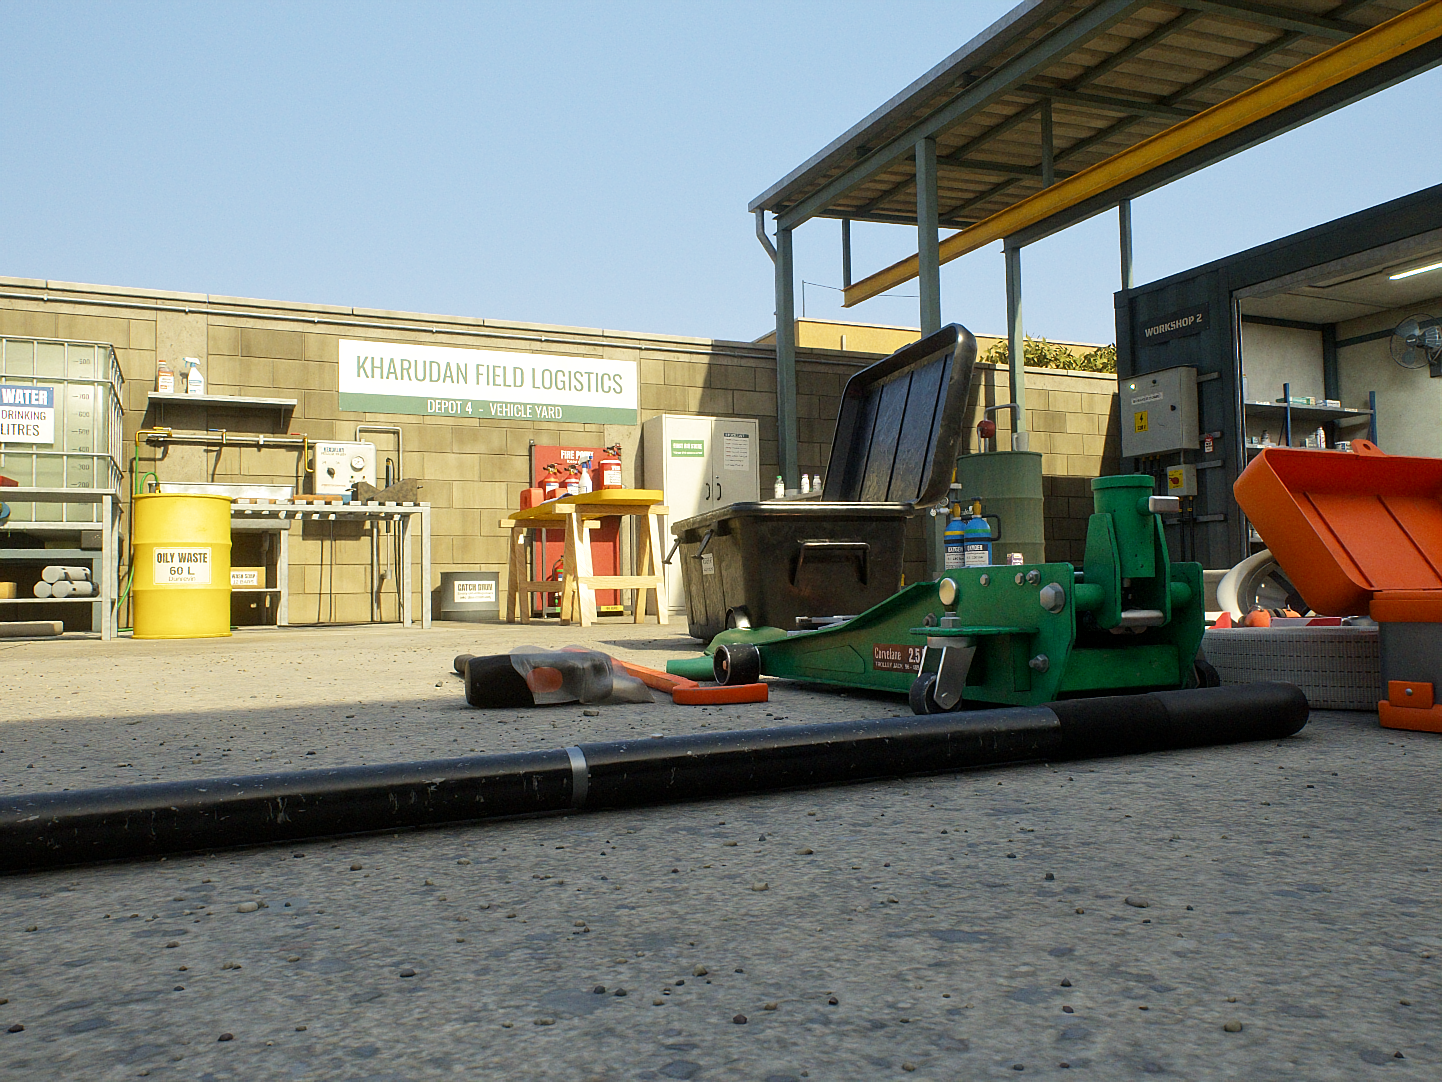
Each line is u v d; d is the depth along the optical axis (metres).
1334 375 9.679
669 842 0.586
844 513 2.521
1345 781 0.729
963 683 1.092
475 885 0.505
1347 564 1.130
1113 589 1.064
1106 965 0.381
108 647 3.742
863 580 2.547
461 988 0.371
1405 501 1.256
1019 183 8.952
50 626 5.548
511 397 8.347
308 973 0.389
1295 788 0.708
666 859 0.548
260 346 7.631
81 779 0.843
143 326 7.335
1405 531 1.210
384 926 0.444
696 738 0.706
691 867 0.531
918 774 0.791
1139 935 0.413
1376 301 8.998
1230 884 0.482
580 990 0.367
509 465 8.320
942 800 0.690
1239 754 0.856
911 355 2.943
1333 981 0.361
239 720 1.258
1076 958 0.389
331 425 7.800
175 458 7.373
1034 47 6.351
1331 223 7.147
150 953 0.415
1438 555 1.207
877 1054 0.311
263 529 7.122
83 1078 0.305
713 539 2.739
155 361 7.359
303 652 3.043
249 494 6.984
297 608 7.644
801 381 9.415
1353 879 0.486
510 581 6.647
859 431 3.274
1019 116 7.638
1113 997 0.351
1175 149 6.129
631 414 8.745
